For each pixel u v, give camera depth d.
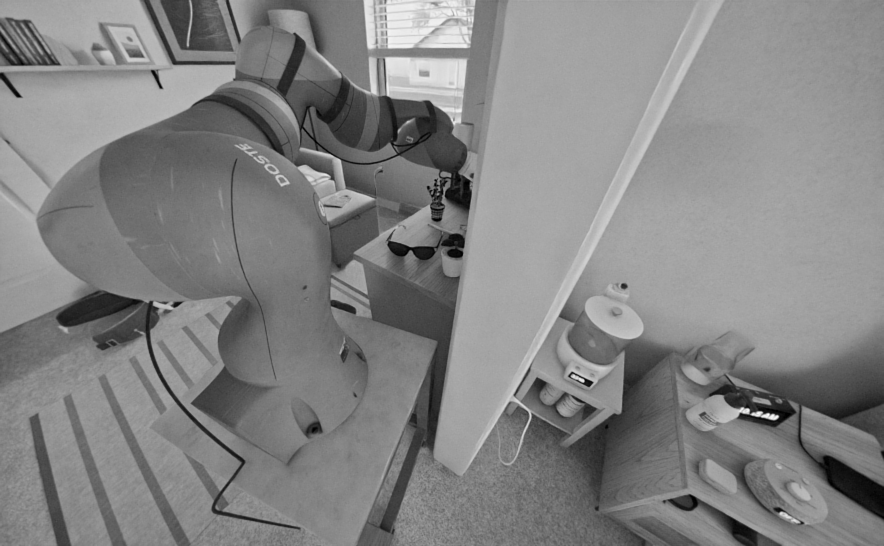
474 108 1.684
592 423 0.851
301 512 0.344
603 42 0.160
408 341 0.582
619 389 0.800
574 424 0.980
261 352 0.307
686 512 0.604
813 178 0.541
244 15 1.753
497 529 0.828
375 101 0.565
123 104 1.448
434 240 0.733
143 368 1.195
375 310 0.807
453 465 0.905
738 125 0.566
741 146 0.581
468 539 0.807
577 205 0.225
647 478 0.643
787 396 0.804
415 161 0.727
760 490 0.487
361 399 0.475
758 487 0.491
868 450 0.570
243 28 1.780
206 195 0.190
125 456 0.915
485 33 1.415
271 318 0.286
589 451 1.019
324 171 2.135
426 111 0.623
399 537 0.804
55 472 0.857
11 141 1.174
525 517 0.854
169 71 1.557
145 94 1.509
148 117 1.561
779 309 0.701
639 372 1.086
